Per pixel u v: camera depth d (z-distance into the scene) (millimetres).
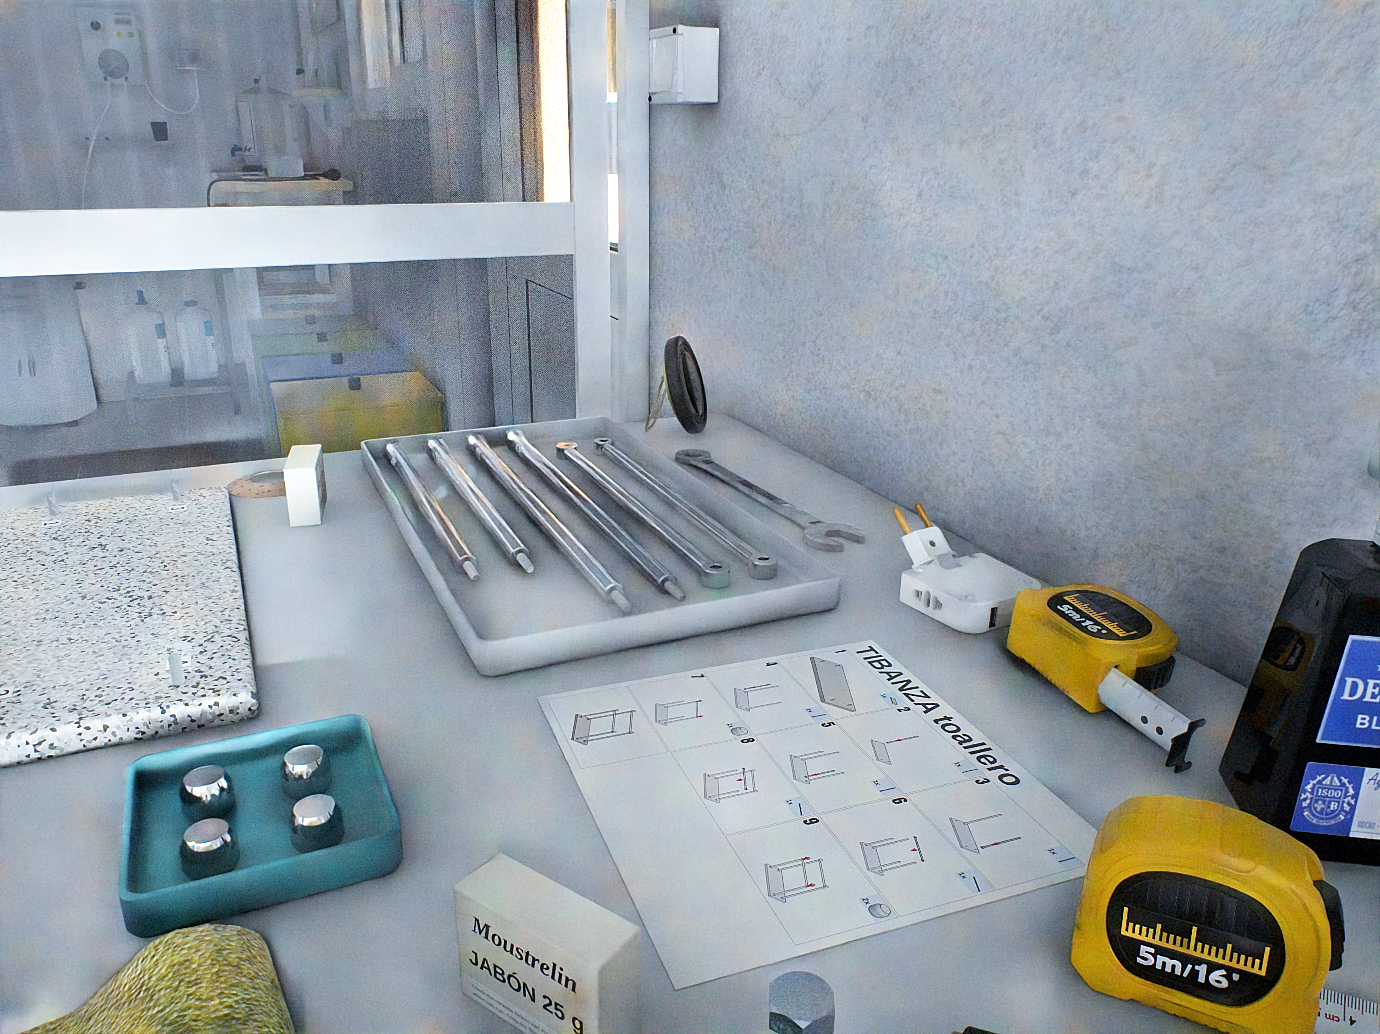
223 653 551
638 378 1287
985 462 743
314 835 413
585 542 739
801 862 423
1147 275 595
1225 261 549
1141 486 619
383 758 490
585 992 315
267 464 913
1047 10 636
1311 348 513
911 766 488
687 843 433
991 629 624
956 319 751
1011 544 730
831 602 643
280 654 585
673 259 1182
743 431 1034
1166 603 614
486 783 472
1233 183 539
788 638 611
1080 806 462
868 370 860
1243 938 330
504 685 555
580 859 424
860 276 853
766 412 1030
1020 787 474
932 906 400
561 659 575
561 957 317
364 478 880
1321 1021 343
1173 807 348
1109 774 485
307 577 685
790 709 535
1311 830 419
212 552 681
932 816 453
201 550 684
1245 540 560
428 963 370
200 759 464
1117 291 616
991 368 725
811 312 929
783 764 488
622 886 409
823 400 930
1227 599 575
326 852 396
